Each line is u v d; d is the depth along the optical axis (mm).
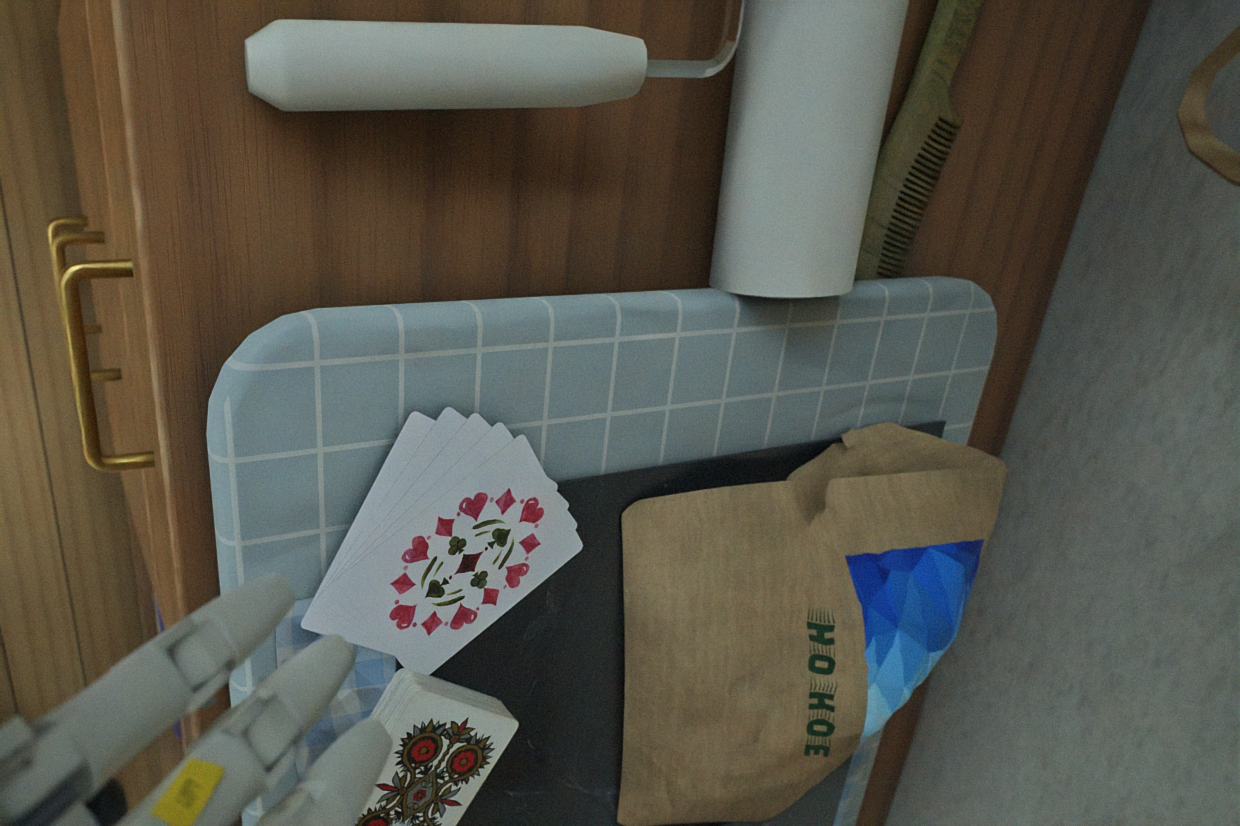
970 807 553
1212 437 410
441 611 312
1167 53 407
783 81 288
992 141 397
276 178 266
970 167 398
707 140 329
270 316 281
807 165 294
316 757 318
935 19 350
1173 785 447
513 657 340
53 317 929
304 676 166
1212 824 434
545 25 258
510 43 248
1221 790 429
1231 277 396
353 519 287
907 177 373
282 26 233
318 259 281
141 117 244
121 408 666
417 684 307
